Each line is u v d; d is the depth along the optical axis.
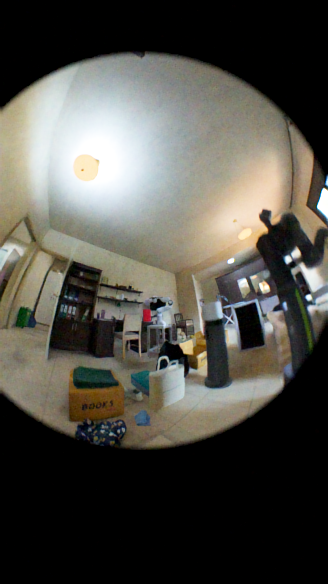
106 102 0.570
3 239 0.816
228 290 3.986
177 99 0.526
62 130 0.762
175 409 0.278
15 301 1.218
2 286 1.664
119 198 1.878
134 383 0.645
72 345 1.335
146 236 2.776
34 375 0.348
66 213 2.090
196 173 1.394
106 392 0.339
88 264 2.738
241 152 0.893
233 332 1.983
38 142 0.637
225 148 0.937
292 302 0.221
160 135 0.977
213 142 0.920
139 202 1.955
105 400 0.294
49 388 0.296
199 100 0.475
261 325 0.835
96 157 1.221
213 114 0.583
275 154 0.620
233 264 4.196
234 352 0.938
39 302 2.517
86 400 0.249
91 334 1.660
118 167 1.391
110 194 1.800
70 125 0.736
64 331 1.404
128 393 0.473
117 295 2.702
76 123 0.736
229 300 3.756
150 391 0.431
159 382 0.465
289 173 0.701
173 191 1.727
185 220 2.278
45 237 2.260
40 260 2.397
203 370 0.765
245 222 2.094
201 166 1.279
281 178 0.883
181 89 0.400
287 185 0.911
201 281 6.066
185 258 3.689
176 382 0.491
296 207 1.027
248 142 0.716
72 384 0.323
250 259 3.811
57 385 0.374
